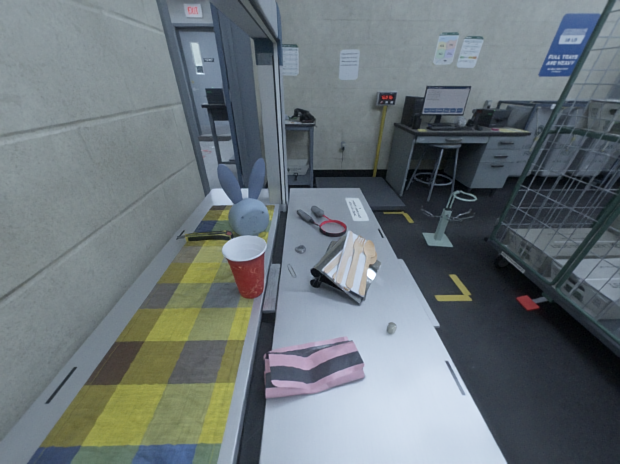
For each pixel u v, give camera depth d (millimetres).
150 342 398
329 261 507
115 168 574
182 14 4807
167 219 792
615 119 1096
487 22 2531
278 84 651
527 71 2775
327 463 273
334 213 791
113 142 569
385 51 2648
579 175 2916
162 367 363
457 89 2605
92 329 508
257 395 359
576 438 935
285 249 621
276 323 431
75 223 472
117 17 584
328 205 841
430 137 2460
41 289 410
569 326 1364
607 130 1126
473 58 2697
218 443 287
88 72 504
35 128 403
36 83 405
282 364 337
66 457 276
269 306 466
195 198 998
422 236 2153
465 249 1988
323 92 2850
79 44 484
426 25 2535
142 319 436
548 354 1224
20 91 382
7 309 363
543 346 1261
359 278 496
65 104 454
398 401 327
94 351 385
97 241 522
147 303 467
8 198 365
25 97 389
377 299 479
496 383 1105
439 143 2581
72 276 465
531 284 1647
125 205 605
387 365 368
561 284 1258
